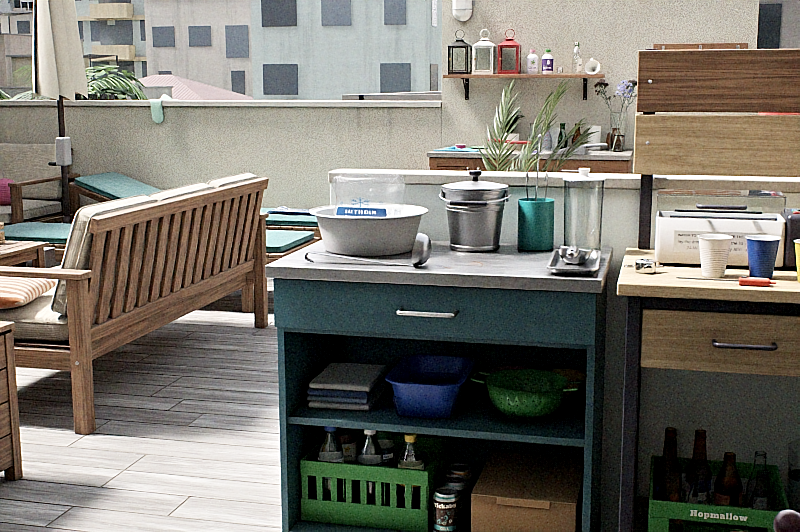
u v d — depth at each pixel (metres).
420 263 2.399
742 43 6.352
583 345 2.329
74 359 3.643
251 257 5.196
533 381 2.613
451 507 2.516
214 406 4.009
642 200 2.638
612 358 2.759
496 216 2.612
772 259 2.244
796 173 2.522
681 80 2.550
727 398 2.704
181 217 4.337
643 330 2.256
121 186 7.104
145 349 4.870
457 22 6.761
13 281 3.872
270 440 3.625
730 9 6.351
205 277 4.681
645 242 2.653
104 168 7.543
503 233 2.773
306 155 7.158
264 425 3.784
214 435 3.678
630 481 2.315
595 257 2.493
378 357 2.905
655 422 2.760
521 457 2.741
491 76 6.562
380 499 2.589
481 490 2.519
